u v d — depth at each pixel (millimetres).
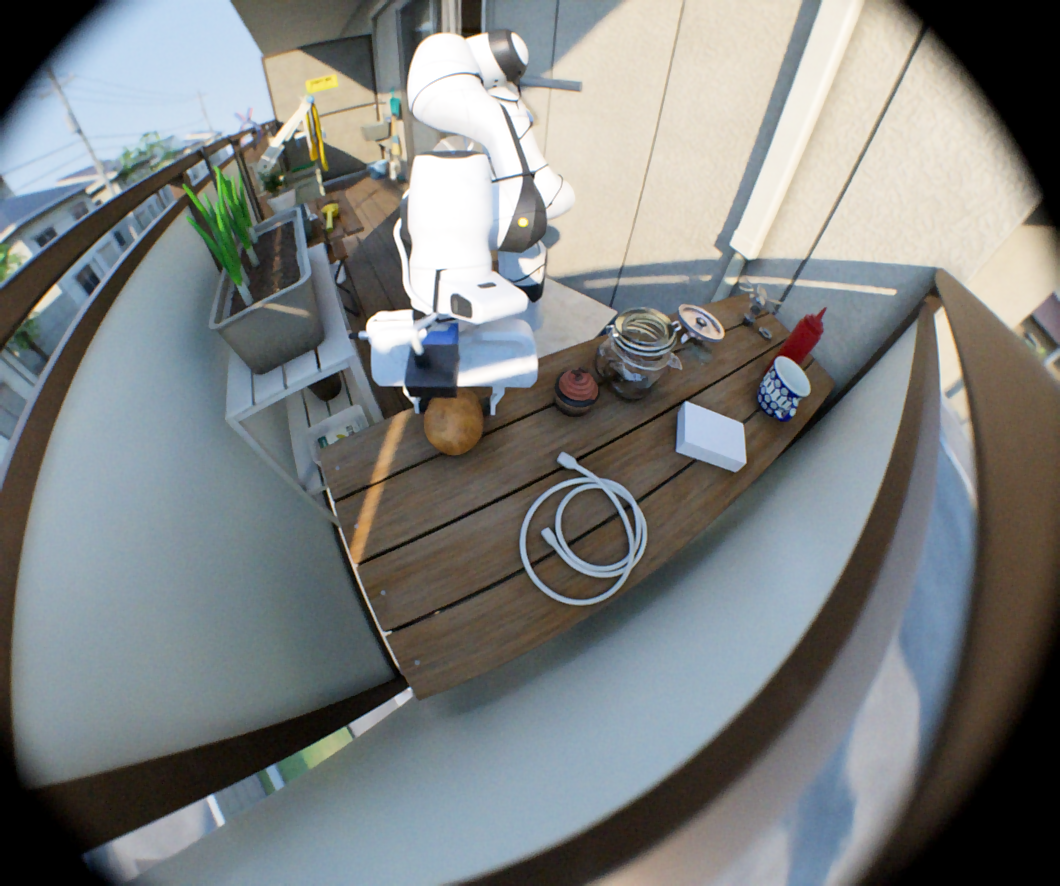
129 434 218
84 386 157
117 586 142
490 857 57
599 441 476
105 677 91
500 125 328
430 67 269
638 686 163
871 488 133
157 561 207
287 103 2075
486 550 397
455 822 85
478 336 372
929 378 133
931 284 277
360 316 1706
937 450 94
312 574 622
